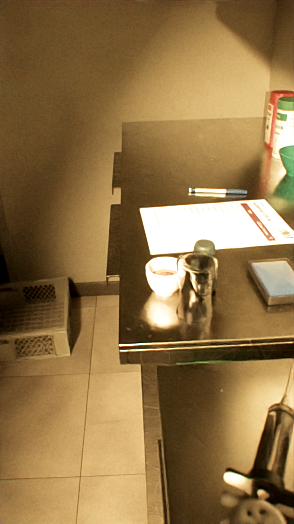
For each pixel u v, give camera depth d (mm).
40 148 1809
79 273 2138
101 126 1769
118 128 1775
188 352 599
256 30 1596
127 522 1216
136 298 681
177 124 1657
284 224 883
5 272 2252
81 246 2059
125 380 1691
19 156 1824
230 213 938
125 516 1231
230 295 678
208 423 472
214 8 1555
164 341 592
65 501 1276
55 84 1679
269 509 295
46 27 1574
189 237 849
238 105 1738
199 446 448
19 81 1669
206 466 427
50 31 1581
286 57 1493
